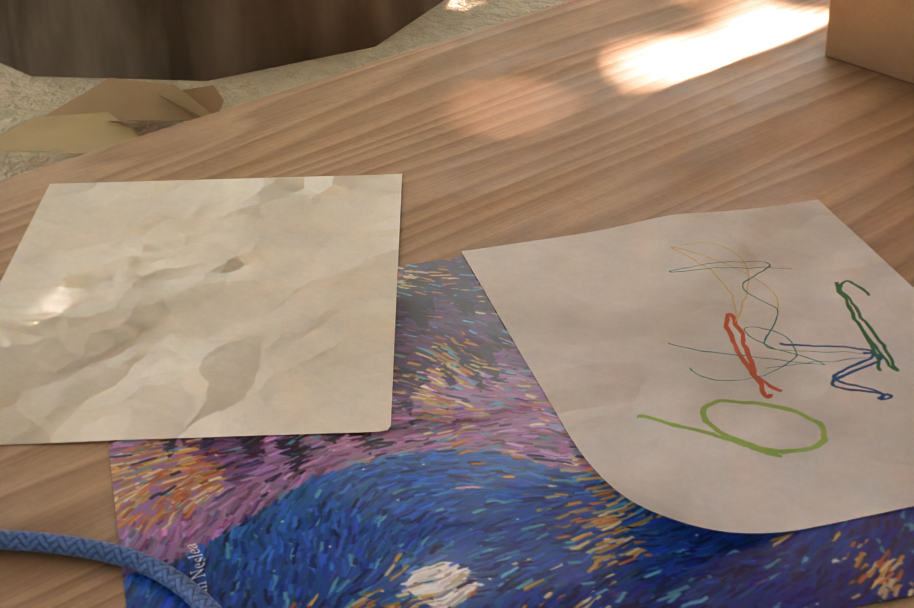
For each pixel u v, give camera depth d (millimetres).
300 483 676
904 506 651
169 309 811
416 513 657
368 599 610
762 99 1041
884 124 1001
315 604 608
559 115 1025
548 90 1064
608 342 772
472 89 1068
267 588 617
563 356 762
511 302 809
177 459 694
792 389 726
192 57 1733
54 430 717
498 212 903
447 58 1121
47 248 876
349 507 661
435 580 619
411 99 1055
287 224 895
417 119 1025
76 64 1757
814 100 1038
